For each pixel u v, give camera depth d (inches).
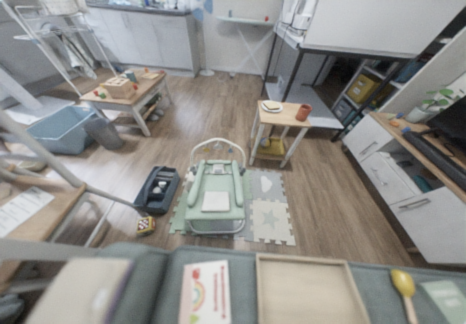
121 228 35.82
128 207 39.39
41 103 68.82
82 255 22.76
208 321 15.06
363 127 50.53
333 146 63.35
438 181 38.63
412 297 18.09
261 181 47.76
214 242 35.20
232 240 35.77
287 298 16.99
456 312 16.97
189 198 26.66
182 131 62.94
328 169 53.99
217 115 73.54
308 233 38.15
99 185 43.14
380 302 17.81
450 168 30.40
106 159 49.82
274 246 35.54
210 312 15.50
